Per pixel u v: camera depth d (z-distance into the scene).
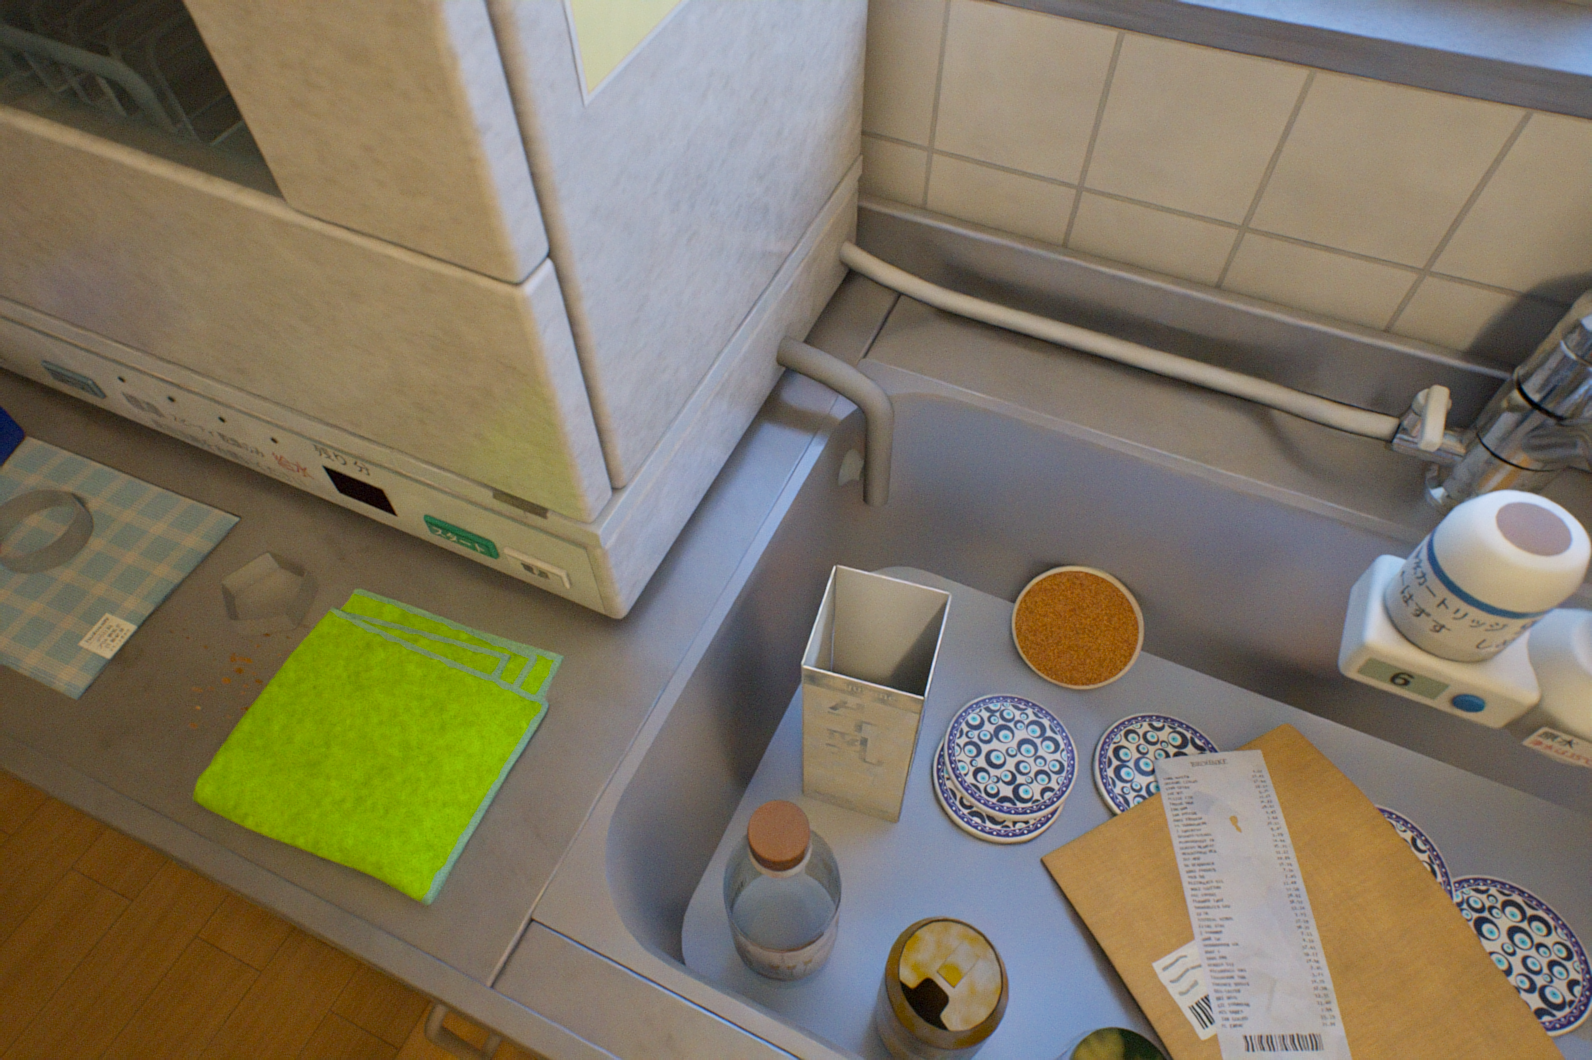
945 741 0.773
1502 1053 0.652
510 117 0.357
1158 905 0.706
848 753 0.677
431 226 0.391
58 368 0.679
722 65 0.482
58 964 1.333
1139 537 0.743
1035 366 0.742
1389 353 0.671
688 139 0.476
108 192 0.478
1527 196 0.579
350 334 0.482
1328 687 0.775
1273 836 0.710
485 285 0.406
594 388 0.481
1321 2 0.572
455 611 0.627
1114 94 0.631
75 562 0.648
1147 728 0.787
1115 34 0.605
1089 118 0.649
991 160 0.701
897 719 0.614
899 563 0.877
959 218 0.748
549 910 0.524
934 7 0.639
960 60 0.657
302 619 0.624
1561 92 0.536
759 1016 0.494
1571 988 0.681
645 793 0.582
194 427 0.661
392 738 0.569
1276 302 0.691
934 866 0.736
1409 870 0.691
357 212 0.405
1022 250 0.731
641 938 0.518
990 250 0.742
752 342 0.644
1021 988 0.689
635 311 0.485
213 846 0.542
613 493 0.548
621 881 0.551
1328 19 0.562
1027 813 0.740
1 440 0.688
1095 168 0.673
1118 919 0.703
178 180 0.445
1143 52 0.606
